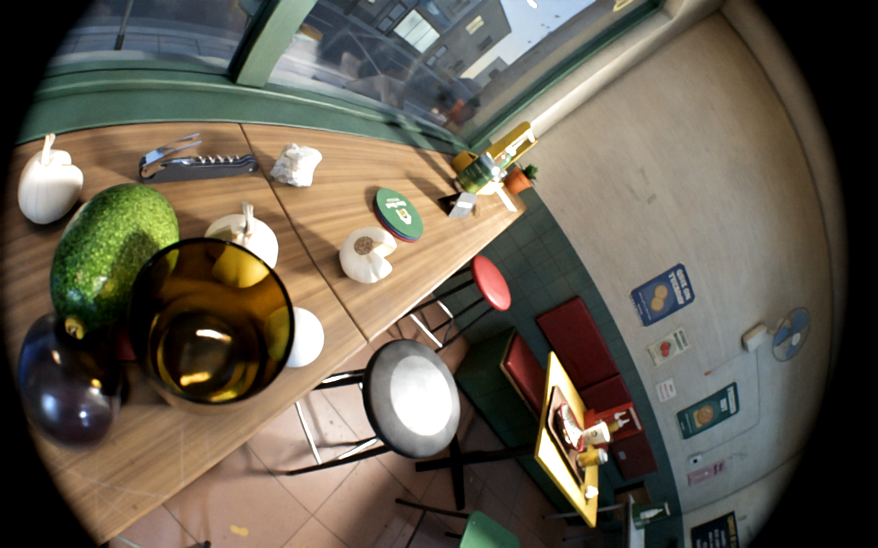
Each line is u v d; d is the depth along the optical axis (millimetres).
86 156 103
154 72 169
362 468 986
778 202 735
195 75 218
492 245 1773
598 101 1204
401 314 302
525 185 1318
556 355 1768
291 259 232
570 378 1759
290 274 224
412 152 612
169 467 86
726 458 1137
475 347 1980
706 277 1141
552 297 1678
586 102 1240
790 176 626
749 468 963
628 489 1676
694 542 959
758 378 968
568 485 707
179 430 103
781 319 777
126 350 89
